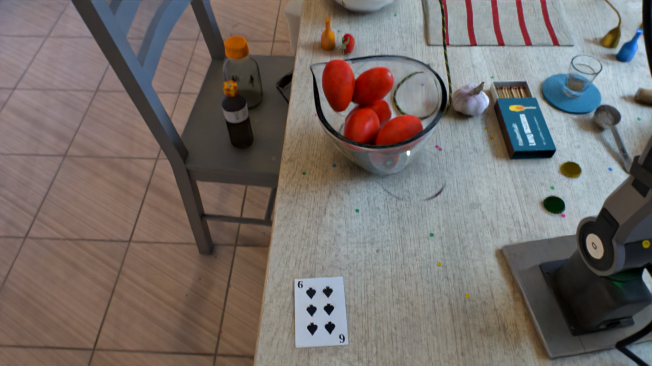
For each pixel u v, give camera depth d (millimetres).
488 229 653
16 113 1825
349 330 572
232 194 1593
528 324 574
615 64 851
